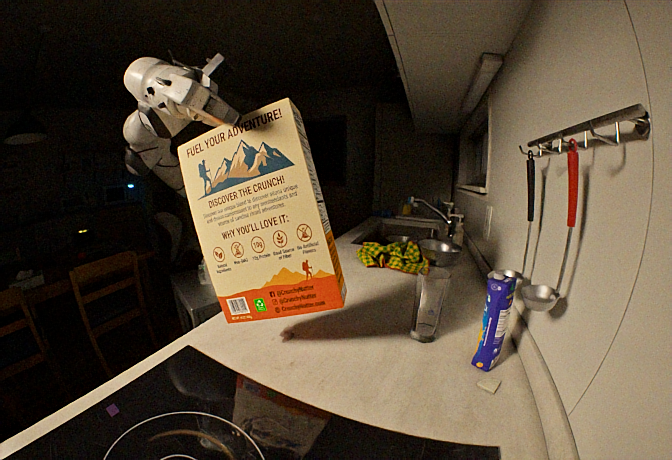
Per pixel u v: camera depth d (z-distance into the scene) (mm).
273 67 2119
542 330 295
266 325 479
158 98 322
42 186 1791
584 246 216
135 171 664
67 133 1985
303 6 1168
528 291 264
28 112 657
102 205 2480
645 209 100
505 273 405
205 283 935
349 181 2977
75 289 823
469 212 1121
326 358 388
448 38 481
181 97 253
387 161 2059
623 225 136
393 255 885
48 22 495
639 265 106
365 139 2778
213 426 235
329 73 2300
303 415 268
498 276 318
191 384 298
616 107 123
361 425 252
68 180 2139
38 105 1411
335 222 3173
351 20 1322
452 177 2012
